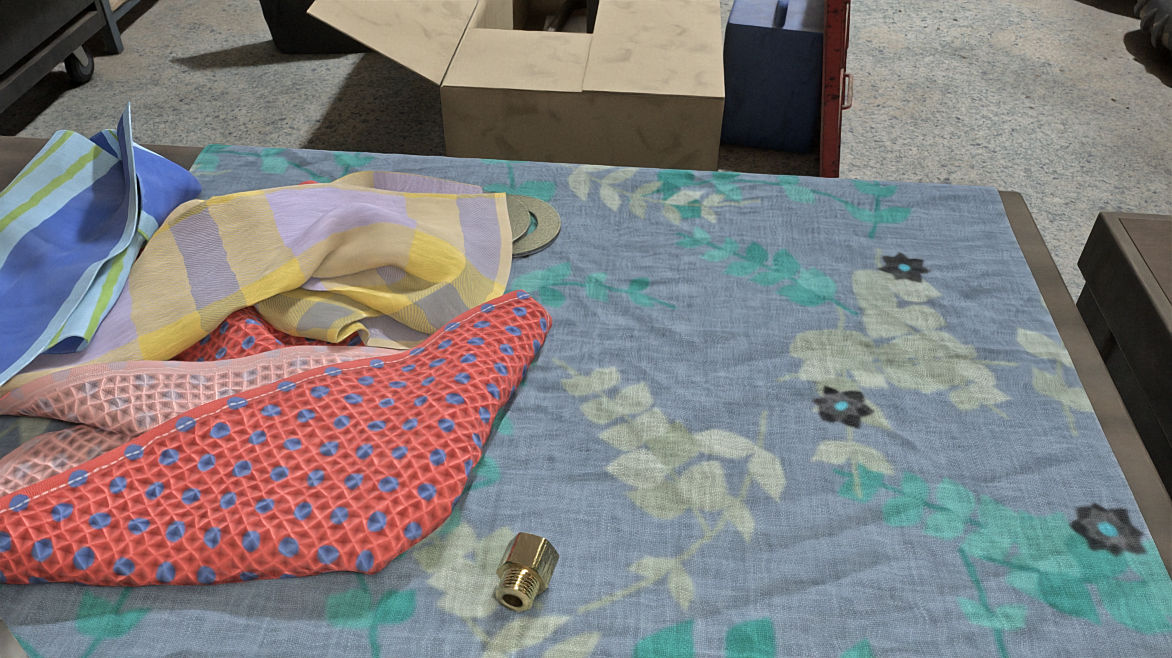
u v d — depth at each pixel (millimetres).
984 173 2320
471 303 437
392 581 332
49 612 320
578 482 367
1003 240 497
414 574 334
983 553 344
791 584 333
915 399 405
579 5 2856
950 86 2680
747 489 365
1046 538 349
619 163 1925
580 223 502
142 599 325
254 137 2410
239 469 341
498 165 542
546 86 1848
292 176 534
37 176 500
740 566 338
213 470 340
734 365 419
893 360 424
